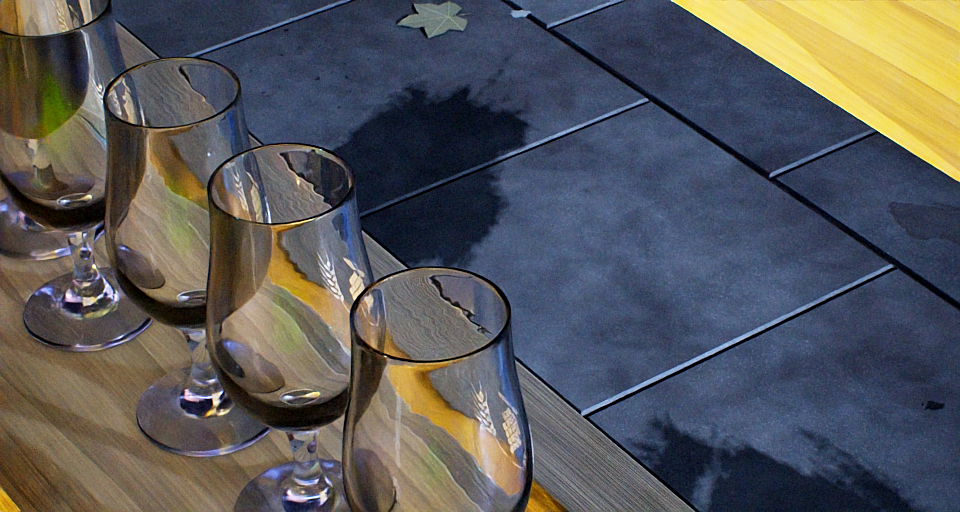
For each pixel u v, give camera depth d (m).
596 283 3.481
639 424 3.208
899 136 0.748
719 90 3.922
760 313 3.409
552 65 4.004
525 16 4.142
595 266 3.516
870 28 0.741
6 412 1.137
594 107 3.888
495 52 4.045
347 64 4.026
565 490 1.263
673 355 3.333
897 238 3.556
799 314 3.413
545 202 3.661
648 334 3.375
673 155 3.762
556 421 1.311
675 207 3.640
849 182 3.686
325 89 3.960
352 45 4.079
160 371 1.161
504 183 3.708
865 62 0.750
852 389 3.257
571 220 3.618
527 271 3.511
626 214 3.628
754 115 3.855
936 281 3.461
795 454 3.146
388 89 3.954
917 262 3.502
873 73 0.748
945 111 0.724
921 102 0.733
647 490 1.261
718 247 3.549
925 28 0.718
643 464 3.140
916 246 3.537
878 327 3.372
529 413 1.318
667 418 3.217
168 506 1.077
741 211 3.626
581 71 3.985
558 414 1.316
